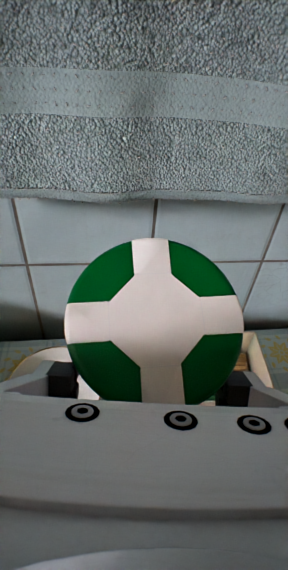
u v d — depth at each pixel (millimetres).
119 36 177
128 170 235
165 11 174
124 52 183
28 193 241
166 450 68
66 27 171
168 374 113
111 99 199
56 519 51
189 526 52
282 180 255
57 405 82
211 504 54
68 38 175
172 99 210
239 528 52
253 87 207
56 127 211
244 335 441
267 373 395
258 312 513
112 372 111
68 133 213
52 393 121
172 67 197
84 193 242
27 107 201
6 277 407
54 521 51
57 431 72
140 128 217
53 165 229
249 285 469
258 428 77
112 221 370
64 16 168
